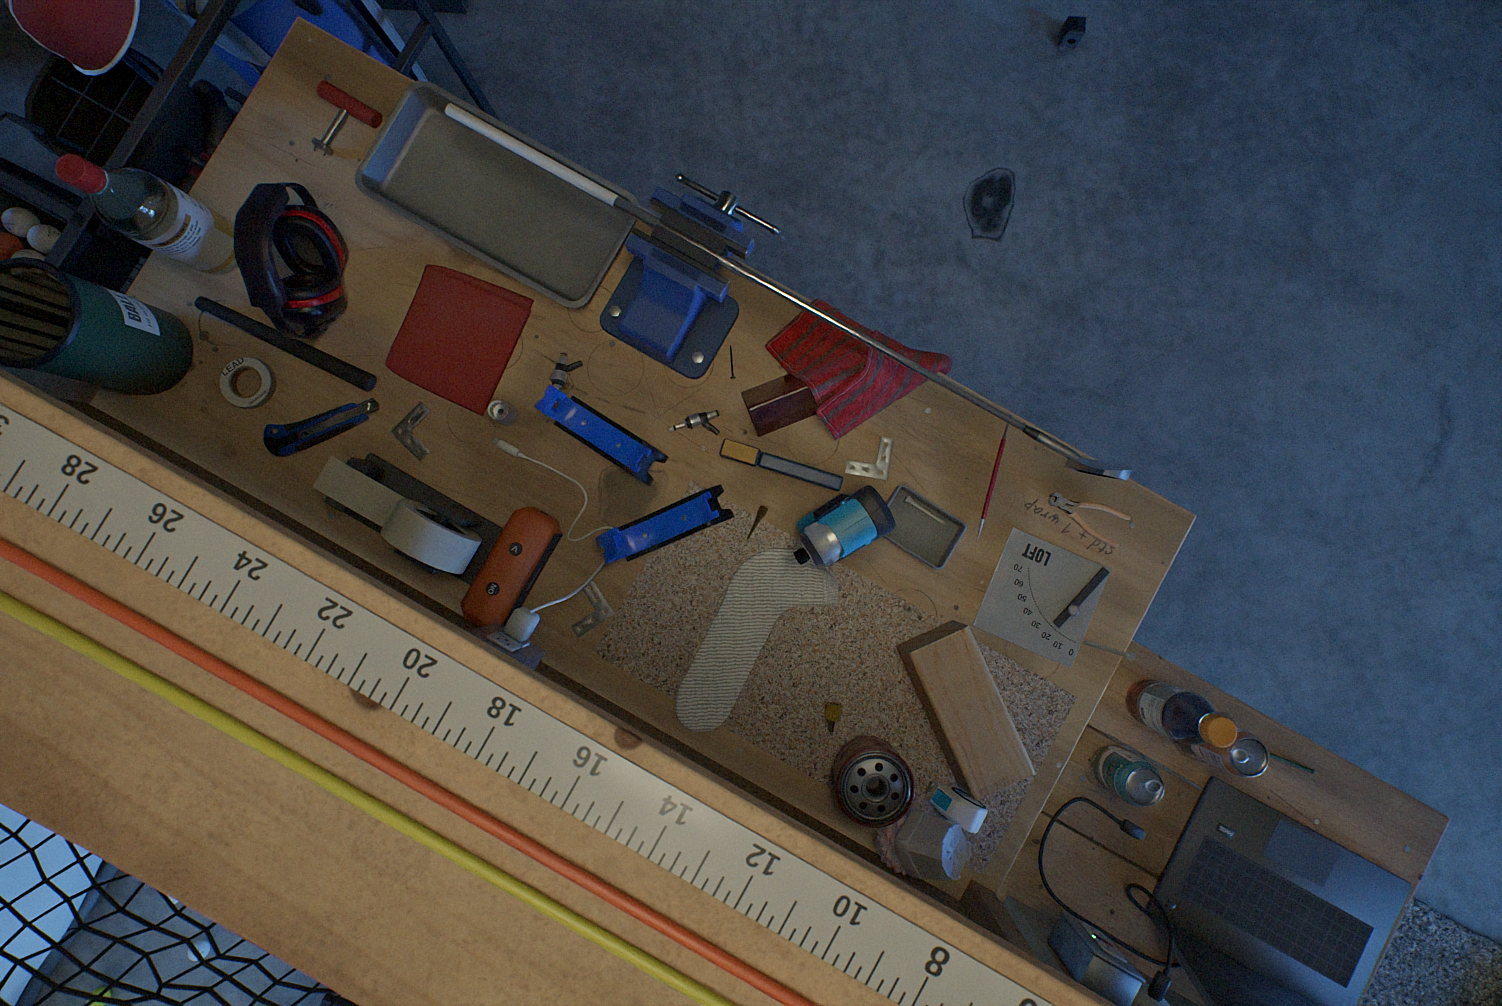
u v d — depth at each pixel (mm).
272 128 1209
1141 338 2108
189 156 1423
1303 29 2157
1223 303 2114
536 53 2147
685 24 2153
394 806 430
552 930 427
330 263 1145
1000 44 2153
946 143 2136
